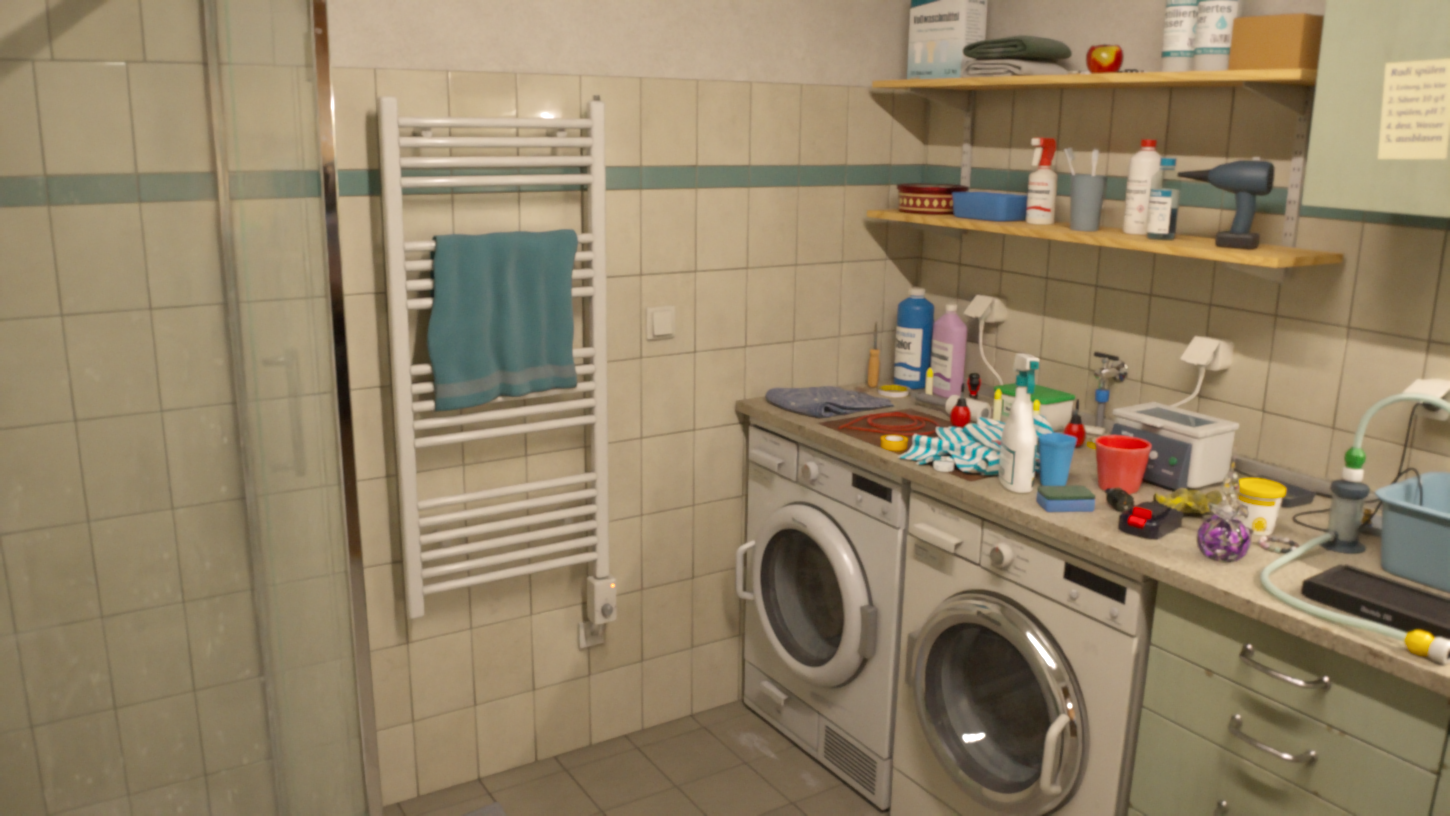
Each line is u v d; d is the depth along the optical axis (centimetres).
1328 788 162.9
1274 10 215.4
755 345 287.7
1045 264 272.6
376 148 225.7
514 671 269.7
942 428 257.4
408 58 225.8
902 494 239.3
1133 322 252.5
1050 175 251.8
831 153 287.3
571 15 242.5
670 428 278.9
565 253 242.2
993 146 282.3
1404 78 167.0
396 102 217.9
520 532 262.5
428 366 233.2
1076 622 201.3
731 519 295.5
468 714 265.4
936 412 277.2
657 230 264.8
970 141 287.6
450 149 234.2
